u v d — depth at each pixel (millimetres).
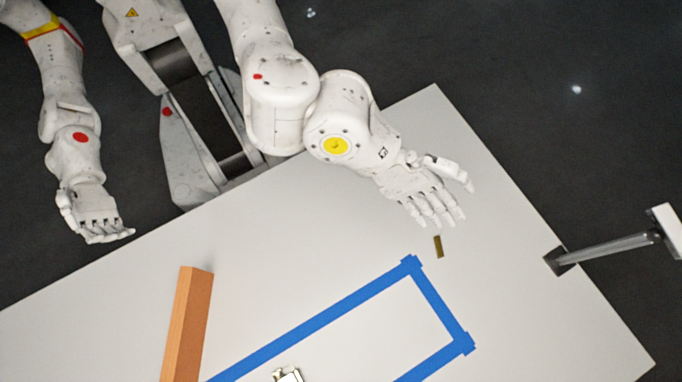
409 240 916
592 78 1965
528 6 2136
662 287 1595
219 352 830
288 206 947
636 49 2031
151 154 1818
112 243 1667
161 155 1816
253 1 483
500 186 964
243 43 451
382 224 930
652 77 1968
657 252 1647
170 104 1387
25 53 2032
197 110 1143
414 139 1011
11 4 706
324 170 981
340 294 873
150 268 894
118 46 874
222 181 1344
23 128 1870
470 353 828
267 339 839
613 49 2031
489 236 919
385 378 812
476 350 830
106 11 859
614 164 1794
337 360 824
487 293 873
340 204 948
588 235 1675
